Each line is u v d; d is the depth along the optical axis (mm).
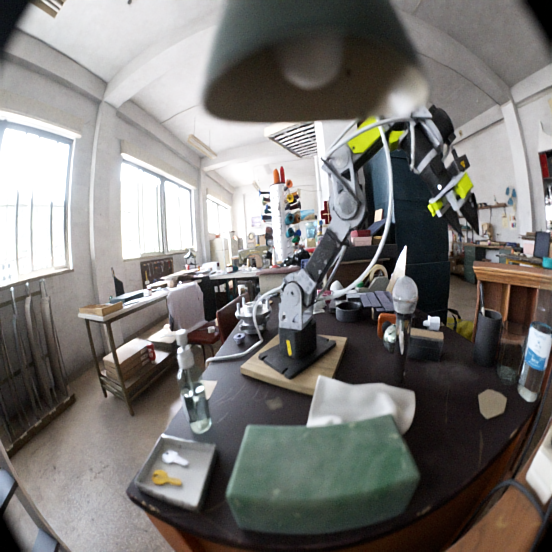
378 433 177
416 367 354
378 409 261
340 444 179
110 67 1360
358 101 111
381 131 274
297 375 400
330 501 123
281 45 65
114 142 2191
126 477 694
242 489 141
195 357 2281
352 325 643
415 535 148
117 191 2449
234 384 416
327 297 437
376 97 97
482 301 281
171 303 1541
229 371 468
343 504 120
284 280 450
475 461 113
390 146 305
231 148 5525
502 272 420
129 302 1388
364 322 648
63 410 901
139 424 1150
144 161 3032
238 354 533
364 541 115
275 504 128
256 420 312
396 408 235
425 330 394
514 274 361
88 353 1765
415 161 280
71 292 1551
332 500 123
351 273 1033
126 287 2751
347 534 123
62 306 1375
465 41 900
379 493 116
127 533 393
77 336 1598
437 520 142
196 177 5627
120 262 2612
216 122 4036
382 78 84
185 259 4471
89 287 1902
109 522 384
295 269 1208
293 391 379
